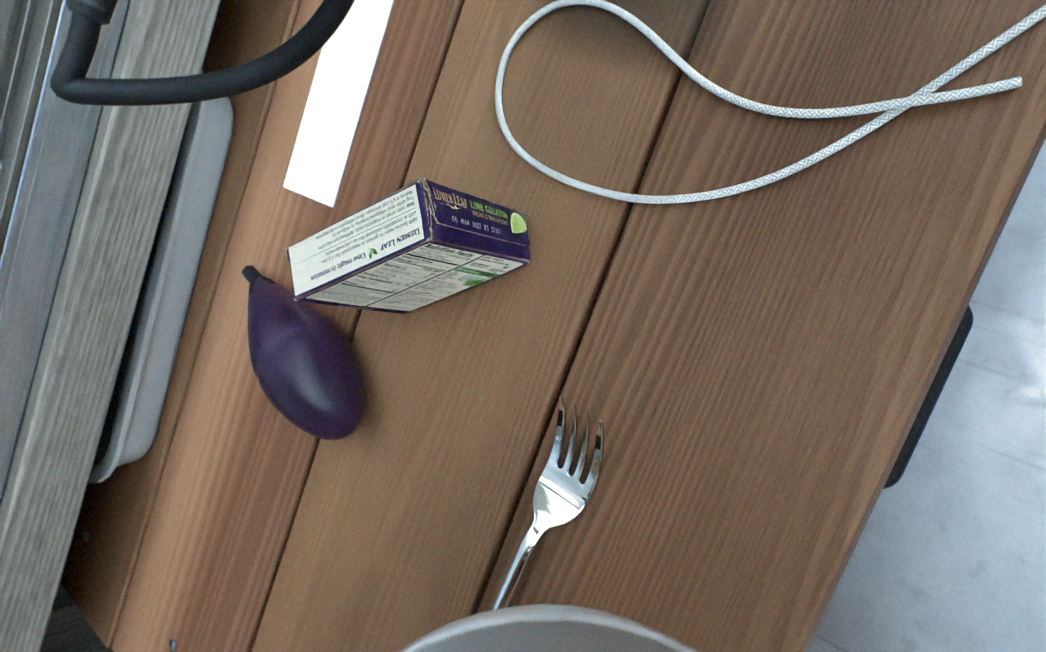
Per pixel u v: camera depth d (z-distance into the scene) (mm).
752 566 276
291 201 443
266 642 430
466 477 355
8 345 384
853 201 264
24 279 378
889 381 254
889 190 258
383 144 402
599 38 329
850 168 265
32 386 402
